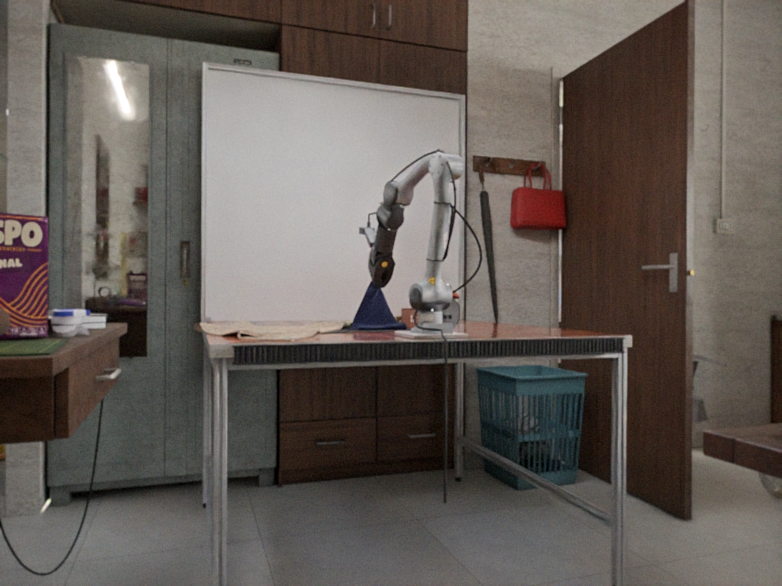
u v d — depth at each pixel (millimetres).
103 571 1874
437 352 1515
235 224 2507
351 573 1872
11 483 2323
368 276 2697
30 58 2340
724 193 3528
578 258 3001
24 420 846
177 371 2557
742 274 3590
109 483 2502
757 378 3632
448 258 2824
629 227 2633
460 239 2823
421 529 2227
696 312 3477
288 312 2580
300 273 2597
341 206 2655
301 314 2599
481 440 3028
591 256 2897
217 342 1400
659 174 2458
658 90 2466
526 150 3106
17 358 729
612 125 2750
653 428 2482
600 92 2837
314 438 2730
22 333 990
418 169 1654
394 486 2726
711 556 2011
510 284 3079
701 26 3482
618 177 2707
